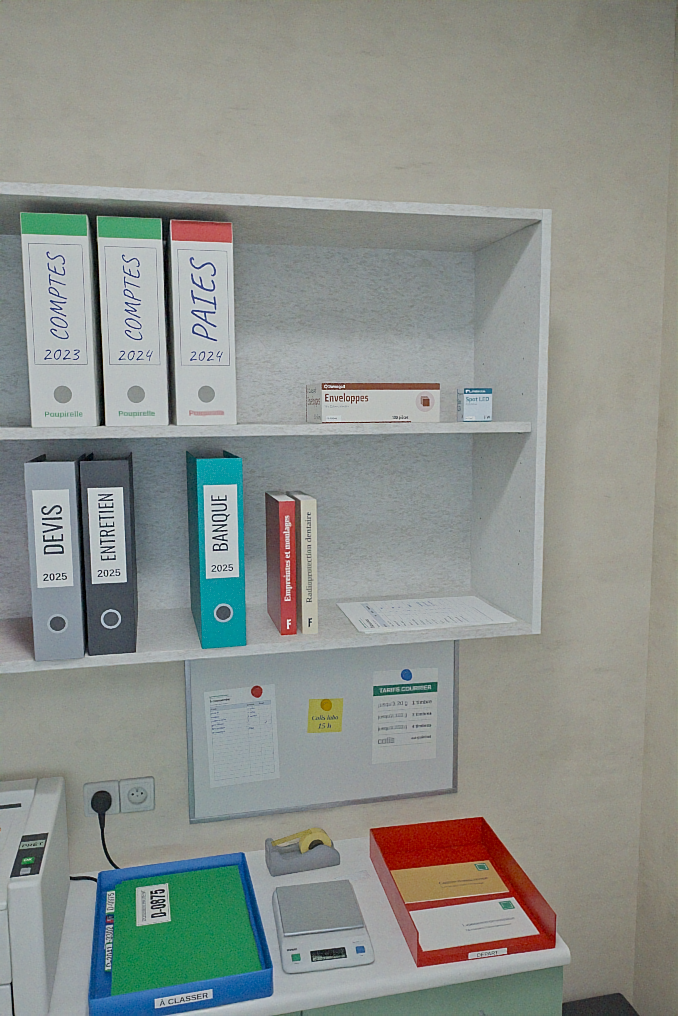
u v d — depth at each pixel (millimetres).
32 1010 1241
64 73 1469
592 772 1902
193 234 1295
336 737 1737
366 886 1605
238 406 1595
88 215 1326
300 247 1584
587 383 1775
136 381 1300
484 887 1589
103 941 1439
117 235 1266
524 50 1652
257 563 1643
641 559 1860
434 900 1551
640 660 1893
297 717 1712
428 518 1713
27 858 1275
